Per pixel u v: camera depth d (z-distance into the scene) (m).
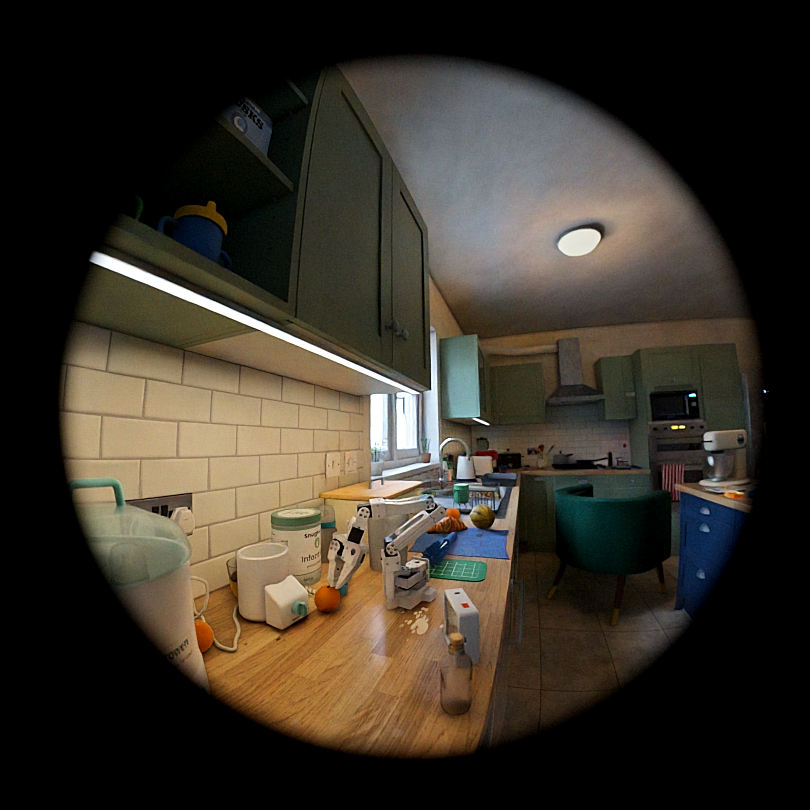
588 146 1.285
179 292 0.353
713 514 1.460
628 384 3.260
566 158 1.379
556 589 2.376
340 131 0.642
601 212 1.755
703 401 2.766
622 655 1.445
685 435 2.773
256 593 0.527
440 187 1.621
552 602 2.173
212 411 0.676
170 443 0.578
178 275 0.335
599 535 1.964
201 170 0.422
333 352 0.652
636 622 1.751
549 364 3.887
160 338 0.540
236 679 0.363
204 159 0.401
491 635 0.495
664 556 1.984
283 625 0.502
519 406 3.652
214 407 0.681
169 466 0.571
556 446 3.754
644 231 1.888
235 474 0.724
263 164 0.432
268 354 0.680
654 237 1.937
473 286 2.771
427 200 1.723
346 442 1.208
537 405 3.584
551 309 3.258
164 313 0.435
